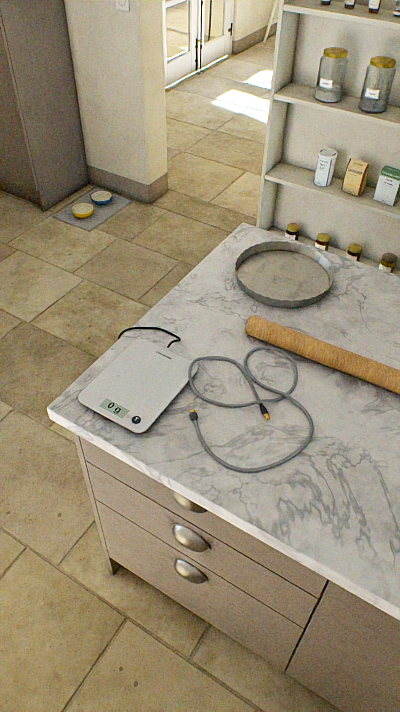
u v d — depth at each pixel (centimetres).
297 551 89.5
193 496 97.9
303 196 278.3
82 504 194.2
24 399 227.9
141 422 105.2
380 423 108.1
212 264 144.7
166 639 163.1
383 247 271.5
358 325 128.4
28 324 260.9
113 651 160.5
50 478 201.5
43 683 154.3
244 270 142.8
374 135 240.1
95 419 107.7
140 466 102.4
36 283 282.9
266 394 113.0
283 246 148.8
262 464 100.9
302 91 236.9
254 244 151.6
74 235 314.9
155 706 150.8
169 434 105.4
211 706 151.0
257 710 150.8
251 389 113.9
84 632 164.1
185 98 464.7
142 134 309.9
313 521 93.0
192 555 127.1
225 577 124.4
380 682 113.8
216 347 122.5
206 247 308.2
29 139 300.0
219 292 136.4
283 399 112.1
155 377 113.5
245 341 124.1
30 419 220.6
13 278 285.6
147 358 117.3
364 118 220.2
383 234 267.1
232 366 118.5
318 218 281.5
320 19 222.9
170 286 282.8
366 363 113.3
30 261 296.4
